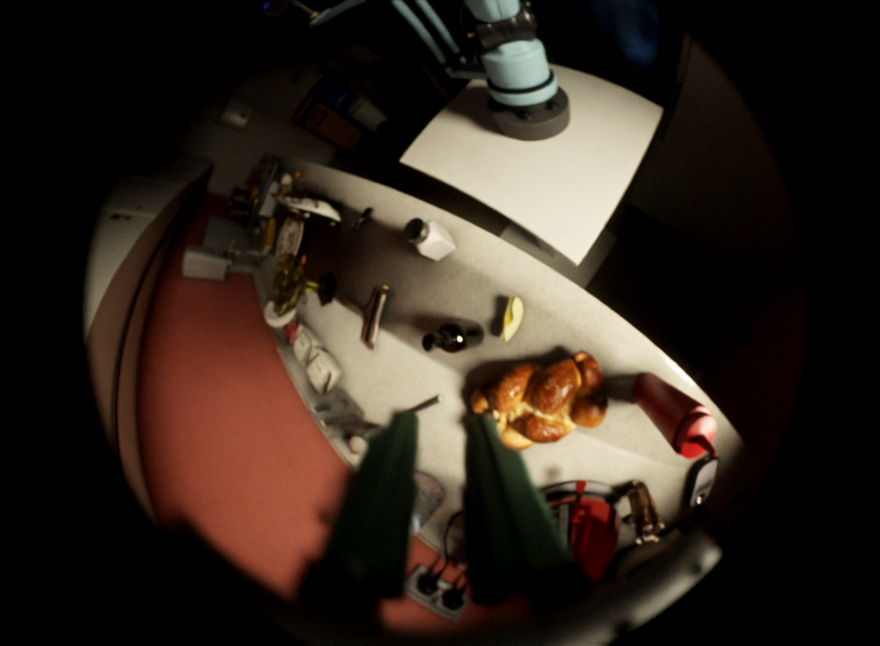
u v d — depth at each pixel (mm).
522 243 1189
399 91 1817
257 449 315
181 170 440
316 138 1901
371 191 525
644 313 877
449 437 394
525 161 323
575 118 275
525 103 242
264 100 1083
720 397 409
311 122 1461
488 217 1298
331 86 1307
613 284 967
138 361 147
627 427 252
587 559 126
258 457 301
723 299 558
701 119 153
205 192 1160
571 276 1064
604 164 260
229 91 678
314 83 1353
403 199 471
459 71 292
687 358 722
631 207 806
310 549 196
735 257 359
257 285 795
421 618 131
